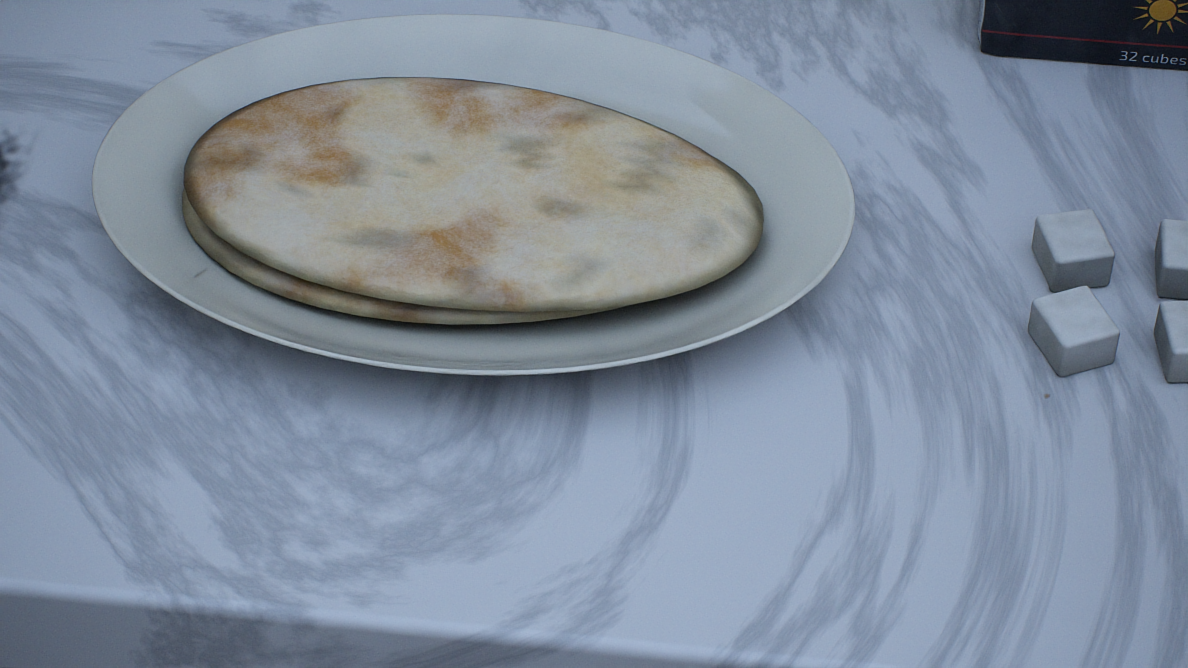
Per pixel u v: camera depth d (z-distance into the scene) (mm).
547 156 1023
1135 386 969
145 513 924
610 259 980
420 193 1007
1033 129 1075
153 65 1105
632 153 1022
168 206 1018
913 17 1128
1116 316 995
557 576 903
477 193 1007
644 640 883
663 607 893
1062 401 963
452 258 981
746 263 998
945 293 1005
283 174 1013
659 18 1128
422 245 987
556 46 1077
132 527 919
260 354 981
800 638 884
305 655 905
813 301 1001
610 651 883
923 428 953
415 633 889
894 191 1047
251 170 1013
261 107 1042
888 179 1052
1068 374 971
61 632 914
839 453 945
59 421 956
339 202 1004
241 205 999
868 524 920
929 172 1055
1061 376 971
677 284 975
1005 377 972
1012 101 1087
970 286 1007
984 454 944
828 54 1110
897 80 1097
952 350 982
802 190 1017
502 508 926
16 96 1090
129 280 1010
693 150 1026
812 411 960
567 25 1078
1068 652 879
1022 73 1101
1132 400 964
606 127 1032
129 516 923
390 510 925
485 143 1028
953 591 898
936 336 988
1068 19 1089
